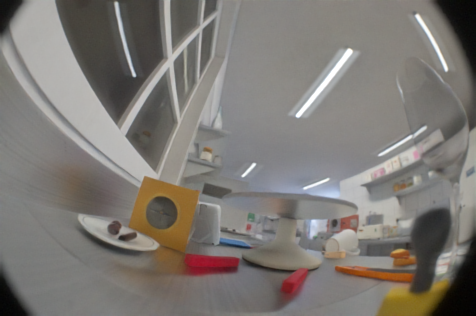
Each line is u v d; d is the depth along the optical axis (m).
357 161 3.350
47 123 0.092
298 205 0.224
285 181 5.796
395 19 0.538
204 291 0.102
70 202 0.147
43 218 0.070
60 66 0.145
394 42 0.796
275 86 2.162
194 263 0.169
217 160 1.248
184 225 0.242
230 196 0.270
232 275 0.162
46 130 0.093
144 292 0.070
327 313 0.061
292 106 2.435
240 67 1.997
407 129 1.764
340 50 1.315
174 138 1.121
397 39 0.732
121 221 0.284
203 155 1.228
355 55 1.272
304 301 0.090
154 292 0.075
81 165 0.170
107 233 0.145
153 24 1.692
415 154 0.946
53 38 0.093
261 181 6.358
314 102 2.214
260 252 0.259
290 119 2.735
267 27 1.378
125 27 0.297
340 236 0.371
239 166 5.351
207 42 1.194
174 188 0.266
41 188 0.090
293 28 1.300
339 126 2.499
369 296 0.064
